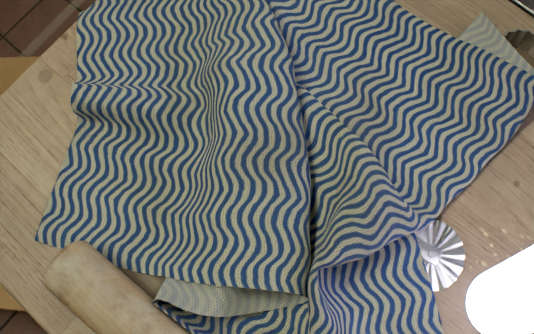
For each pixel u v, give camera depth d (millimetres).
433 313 470
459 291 478
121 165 524
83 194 517
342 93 531
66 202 516
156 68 554
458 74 539
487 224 496
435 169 510
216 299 461
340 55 546
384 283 480
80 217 511
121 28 569
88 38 567
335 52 547
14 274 497
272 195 467
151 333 430
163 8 576
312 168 497
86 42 566
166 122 521
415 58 548
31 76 560
